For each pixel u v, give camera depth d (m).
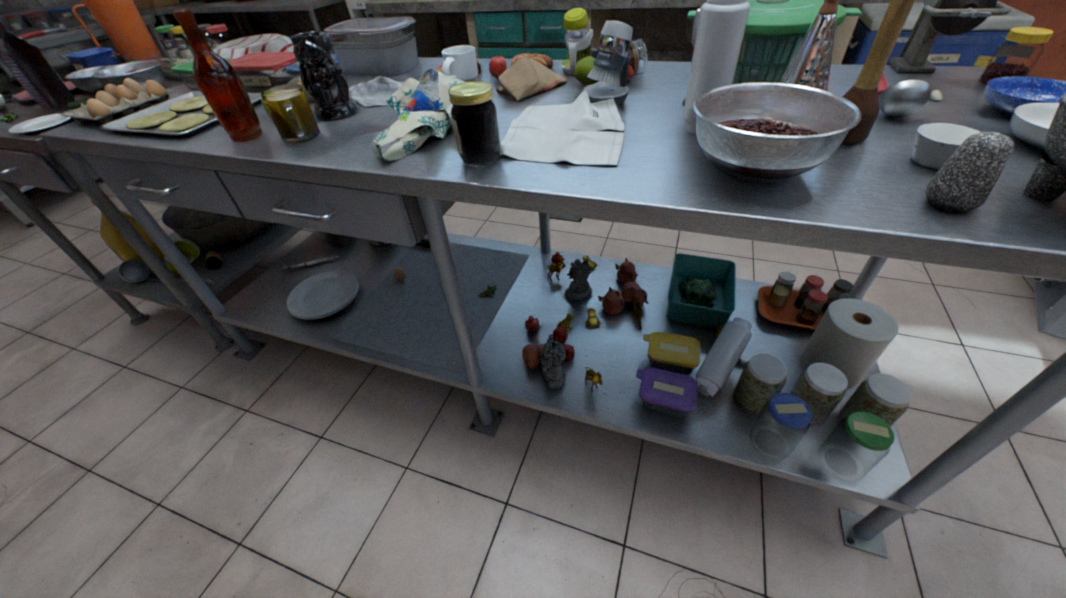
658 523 1.119
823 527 1.085
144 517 1.229
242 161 0.871
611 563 1.060
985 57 1.795
